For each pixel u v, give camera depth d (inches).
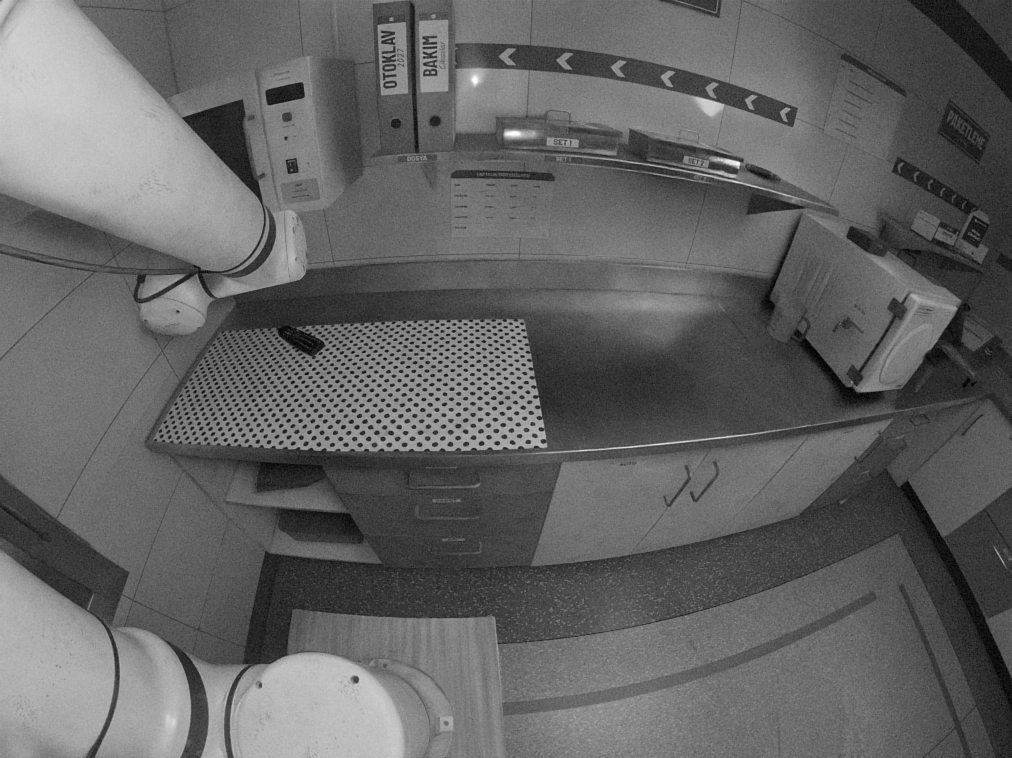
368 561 51.08
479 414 33.24
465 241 44.79
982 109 23.03
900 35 20.95
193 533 33.94
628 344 41.13
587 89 32.72
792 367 39.18
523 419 32.93
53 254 16.71
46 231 15.66
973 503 38.43
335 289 47.14
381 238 43.61
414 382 35.92
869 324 31.27
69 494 18.03
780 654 40.39
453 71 25.01
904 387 36.77
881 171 35.06
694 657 42.86
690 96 32.46
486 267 46.74
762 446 35.07
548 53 30.01
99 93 3.43
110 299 23.71
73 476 18.74
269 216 14.08
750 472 38.89
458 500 36.61
